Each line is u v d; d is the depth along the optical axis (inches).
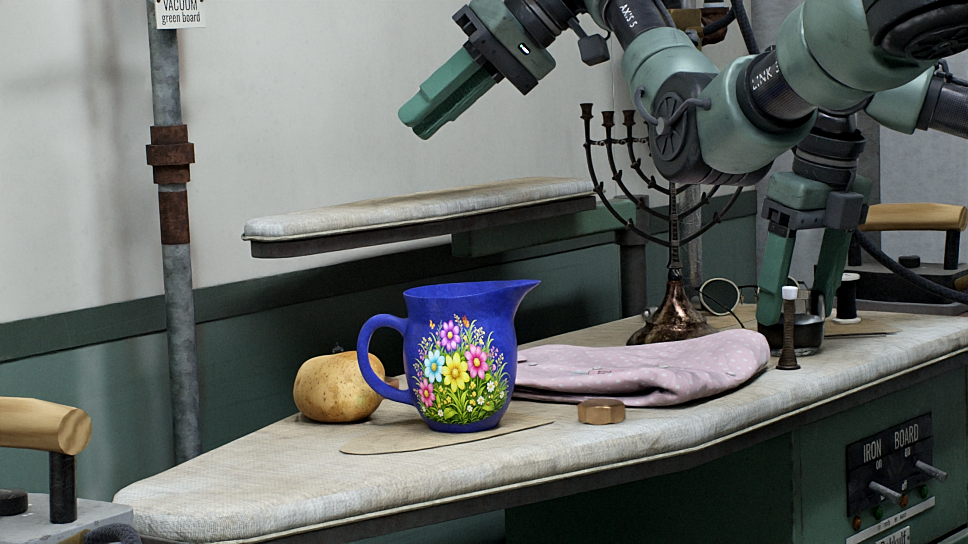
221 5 78.05
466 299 65.76
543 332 96.44
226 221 78.84
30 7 70.56
